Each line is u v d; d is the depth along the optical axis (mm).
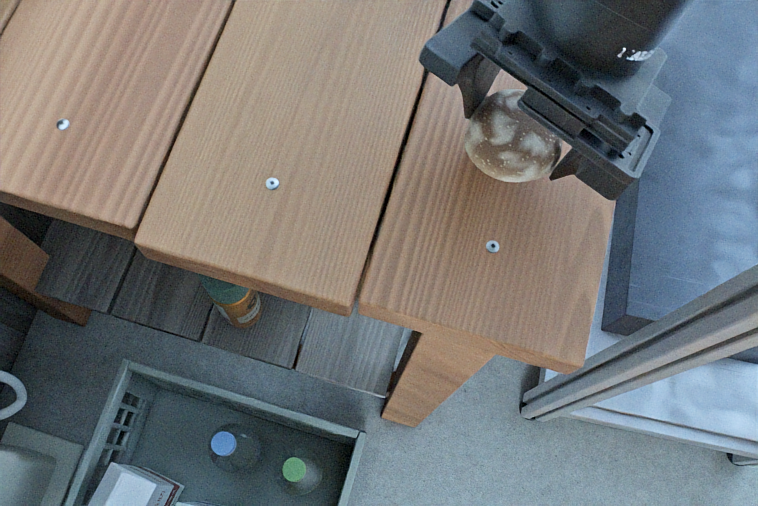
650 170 1062
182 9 474
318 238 426
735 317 525
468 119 429
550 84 298
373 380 981
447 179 442
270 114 451
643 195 1049
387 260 424
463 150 448
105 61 459
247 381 1189
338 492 1132
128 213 427
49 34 464
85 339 1200
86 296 1002
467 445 1170
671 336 634
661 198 1048
